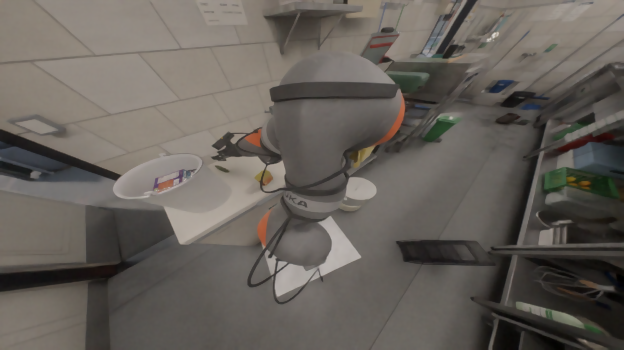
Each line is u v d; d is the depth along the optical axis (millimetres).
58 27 412
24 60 414
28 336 743
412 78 1203
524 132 2405
